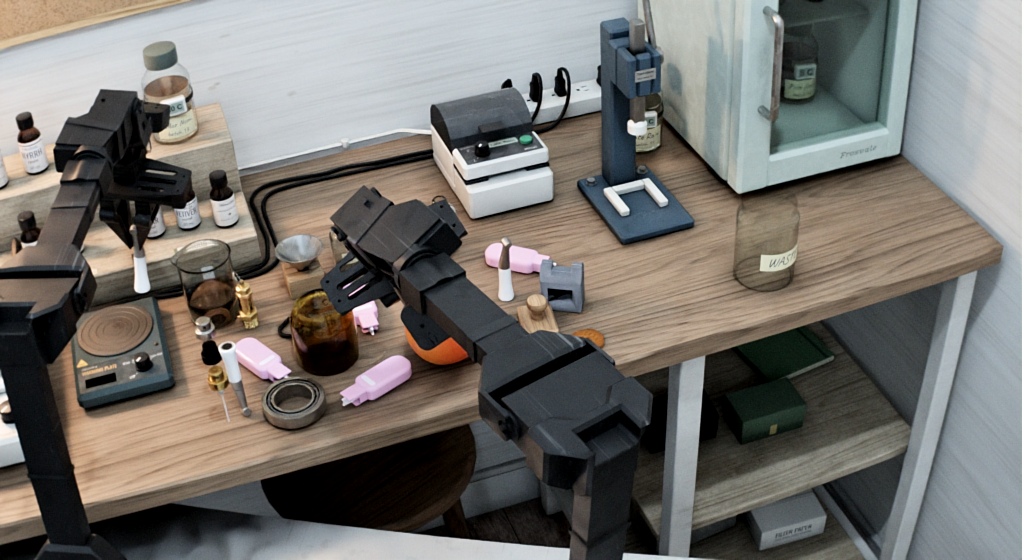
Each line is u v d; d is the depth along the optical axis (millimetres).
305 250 1618
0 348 1039
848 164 1764
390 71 1875
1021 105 1538
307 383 1446
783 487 1870
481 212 1724
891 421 1968
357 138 1913
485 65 1926
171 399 1462
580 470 885
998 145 1612
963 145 1694
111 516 1343
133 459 1380
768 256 1534
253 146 1865
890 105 1735
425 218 1063
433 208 1231
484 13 1873
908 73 1706
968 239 1638
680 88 1815
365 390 1435
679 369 1572
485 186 1707
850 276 1586
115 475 1359
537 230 1706
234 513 1424
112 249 1639
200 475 1357
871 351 2101
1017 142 1567
